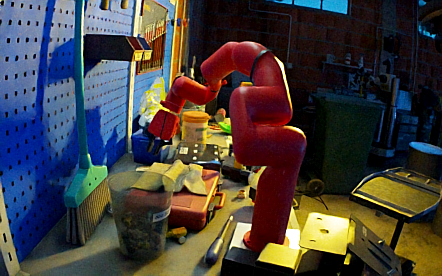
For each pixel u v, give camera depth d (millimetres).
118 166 1359
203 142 1679
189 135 1649
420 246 2345
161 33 1948
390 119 4585
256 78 881
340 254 511
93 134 1113
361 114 3215
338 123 3261
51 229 815
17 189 641
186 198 989
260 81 862
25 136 671
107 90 1210
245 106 780
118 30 1236
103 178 942
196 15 4085
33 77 680
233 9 5435
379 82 4499
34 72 683
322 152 3440
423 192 1708
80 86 796
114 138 1351
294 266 598
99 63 1094
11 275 563
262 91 813
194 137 1648
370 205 1519
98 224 887
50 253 706
